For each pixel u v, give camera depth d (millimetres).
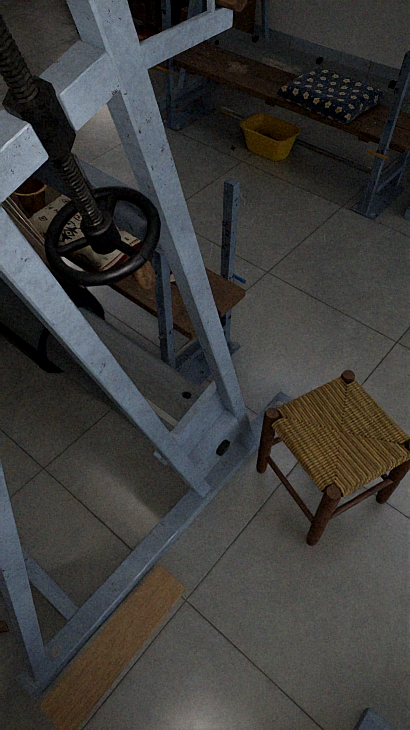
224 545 1515
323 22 3357
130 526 1549
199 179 2647
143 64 536
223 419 1394
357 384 1468
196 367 1905
